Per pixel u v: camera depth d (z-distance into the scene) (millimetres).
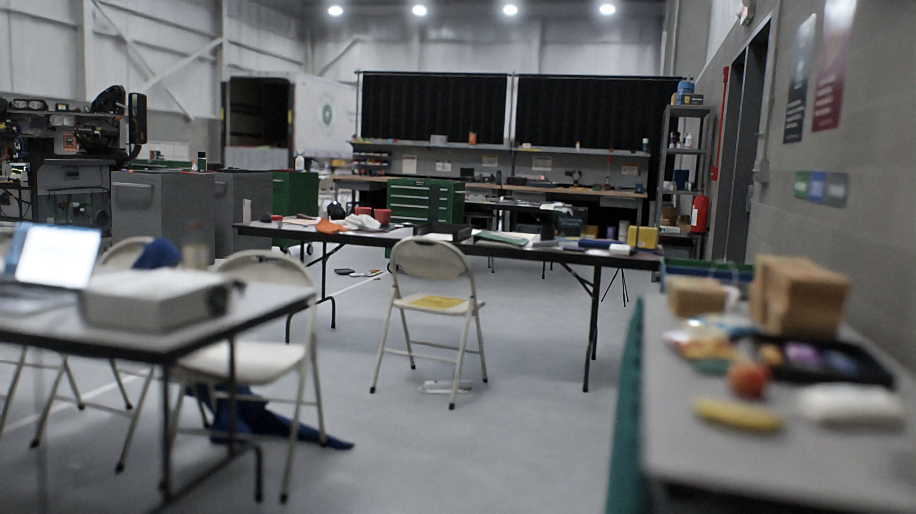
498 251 3562
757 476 1014
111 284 1678
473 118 9682
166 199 5244
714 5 9758
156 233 5233
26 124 7563
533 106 9453
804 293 1747
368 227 3970
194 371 2004
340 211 4208
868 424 1221
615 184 9130
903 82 1877
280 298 2054
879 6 2135
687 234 6943
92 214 6872
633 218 9275
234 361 2064
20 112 7417
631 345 1927
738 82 5993
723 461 1061
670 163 9116
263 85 24185
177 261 2671
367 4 40222
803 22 3213
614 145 9224
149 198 5211
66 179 6516
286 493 2303
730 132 6059
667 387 1405
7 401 2603
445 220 6516
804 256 2808
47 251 1953
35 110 7399
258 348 2538
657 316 2071
